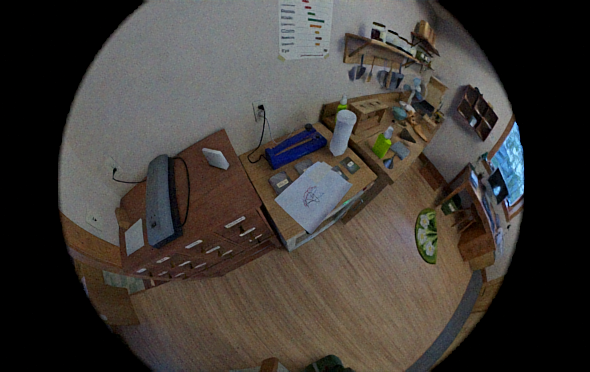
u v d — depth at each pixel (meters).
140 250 0.298
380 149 0.656
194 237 0.348
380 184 0.750
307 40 0.437
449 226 1.241
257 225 0.558
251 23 0.289
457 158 1.166
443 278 0.881
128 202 0.394
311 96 0.732
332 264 1.213
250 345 0.755
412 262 1.113
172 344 0.510
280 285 1.124
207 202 0.405
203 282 1.087
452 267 0.912
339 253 1.264
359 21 0.383
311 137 0.743
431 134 0.860
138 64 0.163
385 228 1.358
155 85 0.274
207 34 0.250
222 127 0.601
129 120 0.276
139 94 0.247
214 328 0.819
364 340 0.725
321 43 0.471
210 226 0.367
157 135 0.415
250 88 0.528
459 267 0.861
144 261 0.281
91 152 0.165
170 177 0.420
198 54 0.296
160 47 0.180
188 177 0.449
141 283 0.894
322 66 0.593
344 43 0.504
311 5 0.277
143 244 0.311
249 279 1.146
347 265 1.197
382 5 0.255
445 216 1.331
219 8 0.180
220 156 0.413
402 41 0.546
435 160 1.590
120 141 0.288
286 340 0.810
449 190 1.451
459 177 1.211
